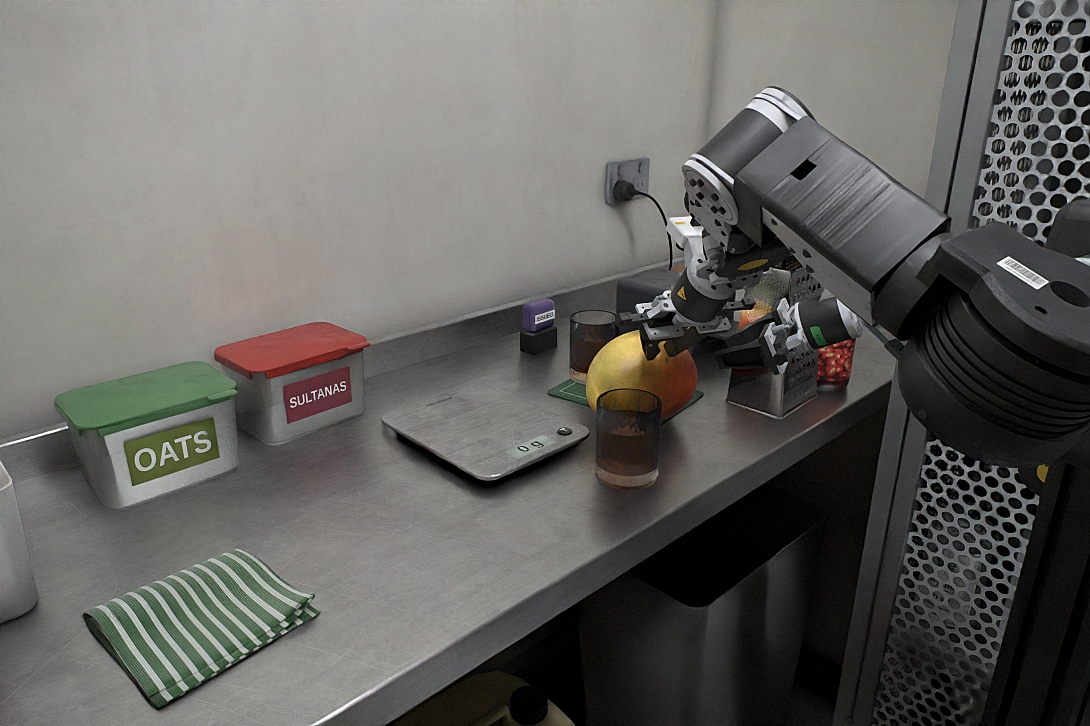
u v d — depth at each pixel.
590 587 0.726
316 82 0.997
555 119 1.294
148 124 0.877
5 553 0.620
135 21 0.841
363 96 1.047
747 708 1.429
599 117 1.364
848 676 1.181
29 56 0.786
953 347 0.427
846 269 0.469
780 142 0.508
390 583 0.685
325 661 0.596
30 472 0.856
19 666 0.593
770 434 0.954
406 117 1.101
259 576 0.685
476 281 1.270
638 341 0.937
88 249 0.869
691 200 0.609
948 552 1.057
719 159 0.532
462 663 0.629
